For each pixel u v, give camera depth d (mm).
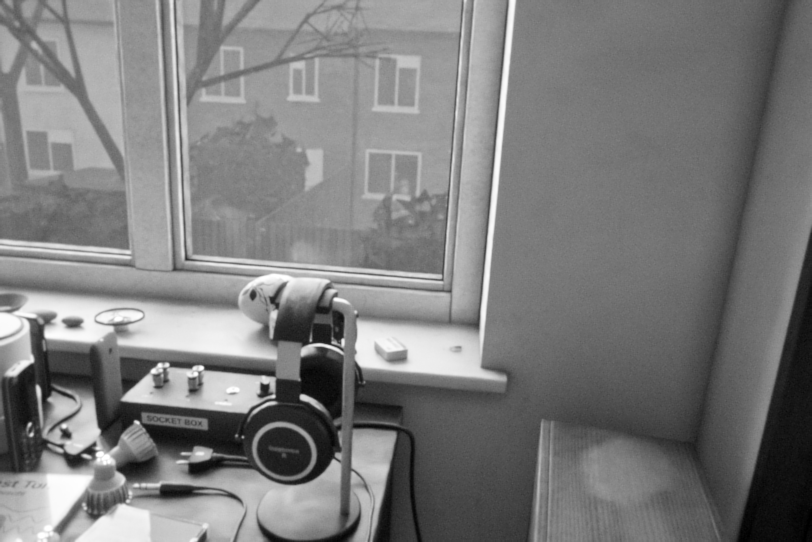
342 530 701
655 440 835
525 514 1058
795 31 781
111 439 863
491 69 1045
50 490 740
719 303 929
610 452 802
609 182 899
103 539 659
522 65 869
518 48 863
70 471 791
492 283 957
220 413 859
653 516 686
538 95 877
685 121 866
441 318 1171
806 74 747
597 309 950
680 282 926
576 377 983
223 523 715
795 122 764
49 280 1235
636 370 970
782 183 783
